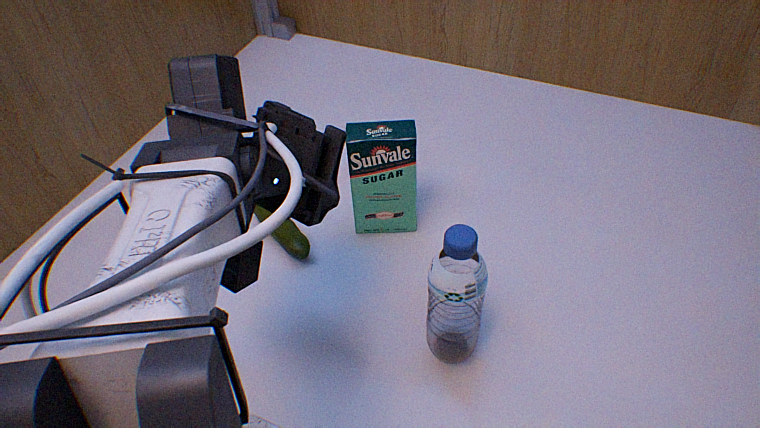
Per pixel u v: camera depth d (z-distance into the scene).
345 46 1.233
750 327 0.724
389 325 0.749
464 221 0.869
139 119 1.027
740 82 0.960
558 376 0.690
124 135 1.005
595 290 0.773
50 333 0.222
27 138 0.837
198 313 0.280
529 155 0.966
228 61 0.473
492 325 0.742
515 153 0.971
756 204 0.868
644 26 0.964
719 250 0.810
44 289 0.436
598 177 0.923
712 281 0.775
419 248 0.836
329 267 0.819
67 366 0.226
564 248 0.825
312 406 0.677
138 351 0.226
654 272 0.789
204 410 0.207
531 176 0.931
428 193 0.914
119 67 0.955
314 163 0.552
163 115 1.080
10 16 0.766
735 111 0.996
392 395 0.682
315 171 0.560
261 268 0.823
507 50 1.098
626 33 0.984
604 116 1.030
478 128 1.022
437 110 1.063
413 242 0.845
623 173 0.926
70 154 0.913
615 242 0.829
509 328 0.738
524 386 0.683
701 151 0.955
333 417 0.667
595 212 0.870
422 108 1.069
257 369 0.713
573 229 0.849
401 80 1.136
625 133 0.995
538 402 0.668
